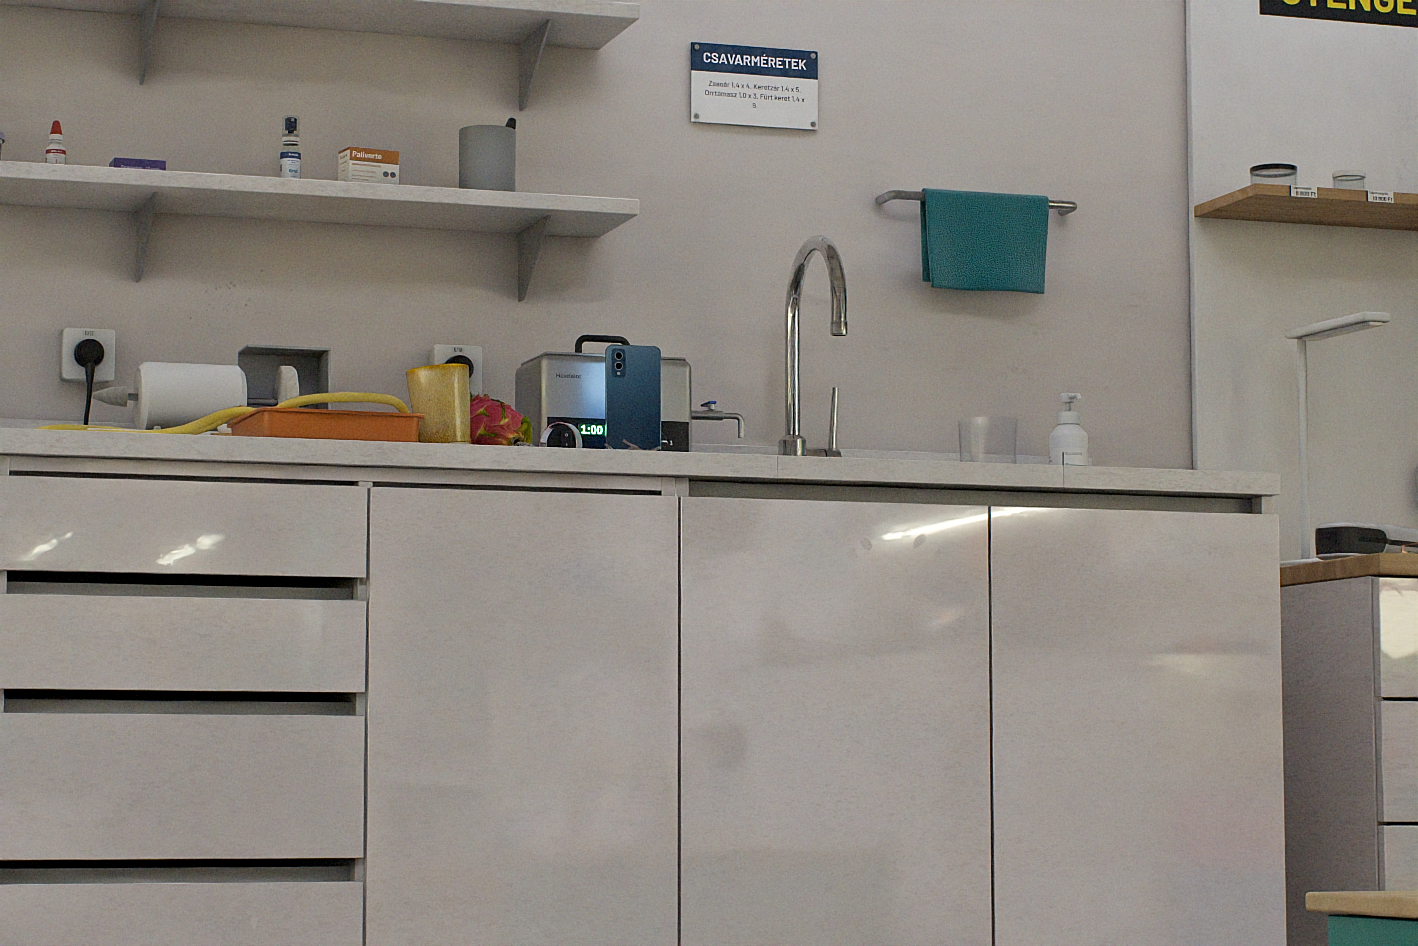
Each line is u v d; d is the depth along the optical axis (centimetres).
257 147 454.8
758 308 476.3
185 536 385.9
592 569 401.5
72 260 445.1
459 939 391.7
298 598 394.0
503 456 399.0
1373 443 504.2
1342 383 503.5
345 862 395.4
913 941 410.1
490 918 393.1
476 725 394.9
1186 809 424.0
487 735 395.2
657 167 473.4
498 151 449.0
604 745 399.8
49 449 381.5
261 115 455.4
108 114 448.6
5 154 443.6
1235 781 426.6
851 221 482.3
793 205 479.6
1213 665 427.3
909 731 412.7
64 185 428.9
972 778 414.9
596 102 471.4
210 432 427.1
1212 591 428.3
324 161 457.7
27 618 379.1
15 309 441.9
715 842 403.1
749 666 406.8
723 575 406.9
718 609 406.2
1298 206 488.9
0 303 441.4
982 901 413.6
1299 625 462.3
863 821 409.6
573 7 450.3
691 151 475.4
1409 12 513.7
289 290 454.3
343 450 392.7
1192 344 497.1
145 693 431.3
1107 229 495.6
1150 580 425.6
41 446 381.2
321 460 391.7
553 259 467.0
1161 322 497.0
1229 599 428.9
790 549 410.0
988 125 491.0
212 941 382.2
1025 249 483.7
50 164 425.2
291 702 392.5
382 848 389.8
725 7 479.3
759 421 474.6
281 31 457.5
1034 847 416.6
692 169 475.1
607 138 471.4
